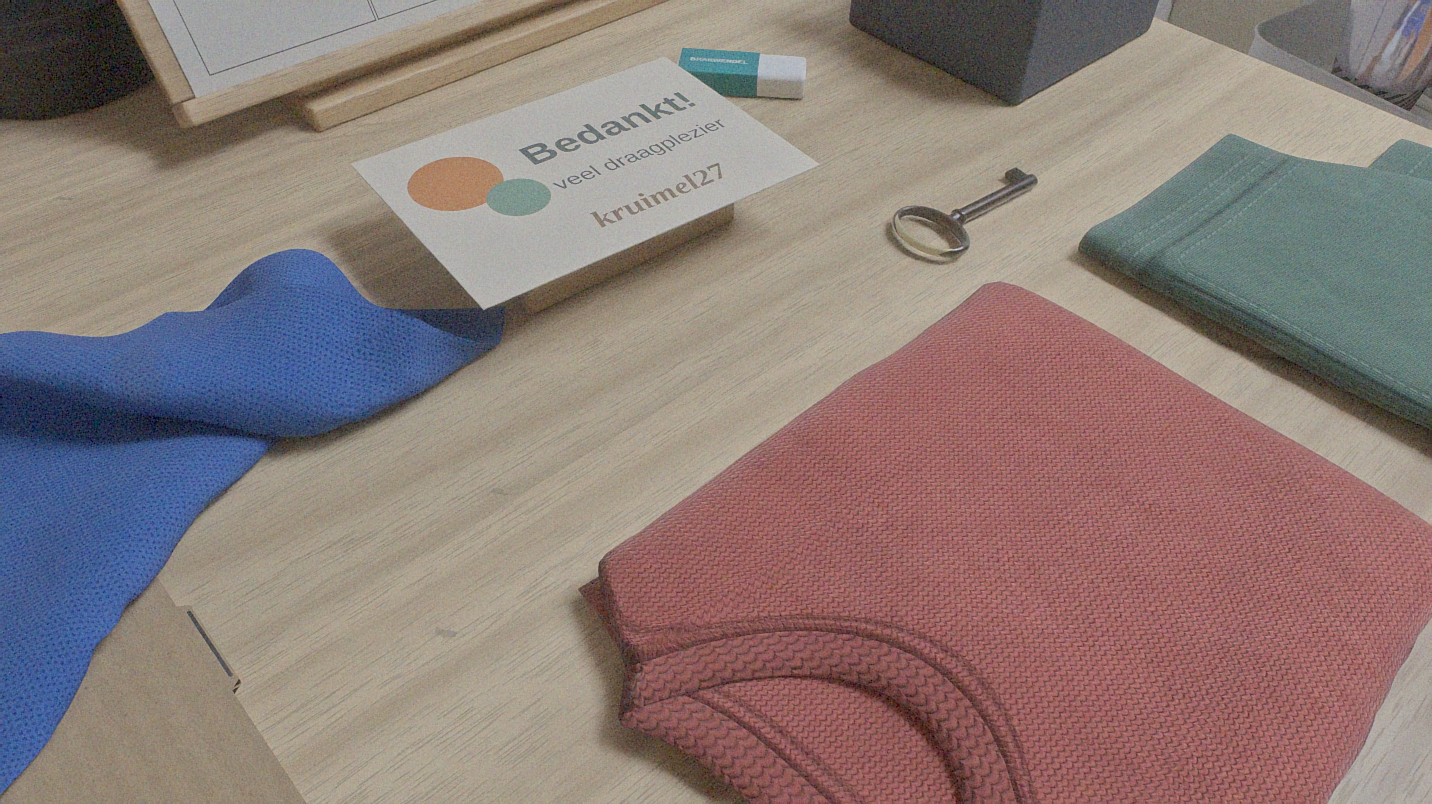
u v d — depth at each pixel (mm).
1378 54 980
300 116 495
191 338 354
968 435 344
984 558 311
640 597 298
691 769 279
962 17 512
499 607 312
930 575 305
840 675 287
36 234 429
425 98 509
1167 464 340
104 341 352
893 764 274
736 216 449
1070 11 500
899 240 440
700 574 304
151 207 443
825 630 295
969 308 381
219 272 415
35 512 323
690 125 440
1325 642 286
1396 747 288
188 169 463
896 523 319
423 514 335
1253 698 275
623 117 443
